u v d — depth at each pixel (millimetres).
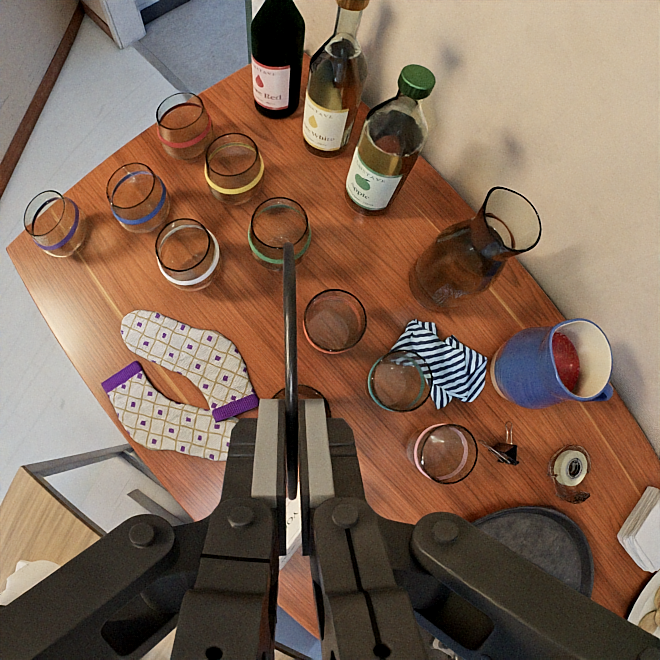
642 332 524
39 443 1292
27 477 661
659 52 257
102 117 1533
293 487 124
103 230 590
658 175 355
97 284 575
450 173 666
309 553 90
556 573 565
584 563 565
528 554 567
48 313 559
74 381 1349
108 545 66
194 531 77
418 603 75
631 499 605
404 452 582
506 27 379
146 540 67
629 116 338
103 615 55
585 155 426
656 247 418
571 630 52
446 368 595
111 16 1390
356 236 629
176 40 1639
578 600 57
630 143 360
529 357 500
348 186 592
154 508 1125
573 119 404
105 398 550
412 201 649
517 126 482
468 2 388
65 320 561
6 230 1407
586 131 400
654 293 463
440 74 518
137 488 1177
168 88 1586
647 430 638
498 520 573
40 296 562
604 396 488
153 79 1588
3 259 1387
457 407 600
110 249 586
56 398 1330
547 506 588
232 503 79
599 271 532
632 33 266
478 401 605
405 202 647
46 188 1455
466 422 598
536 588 61
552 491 593
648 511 568
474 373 608
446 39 460
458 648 69
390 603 56
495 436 599
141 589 62
